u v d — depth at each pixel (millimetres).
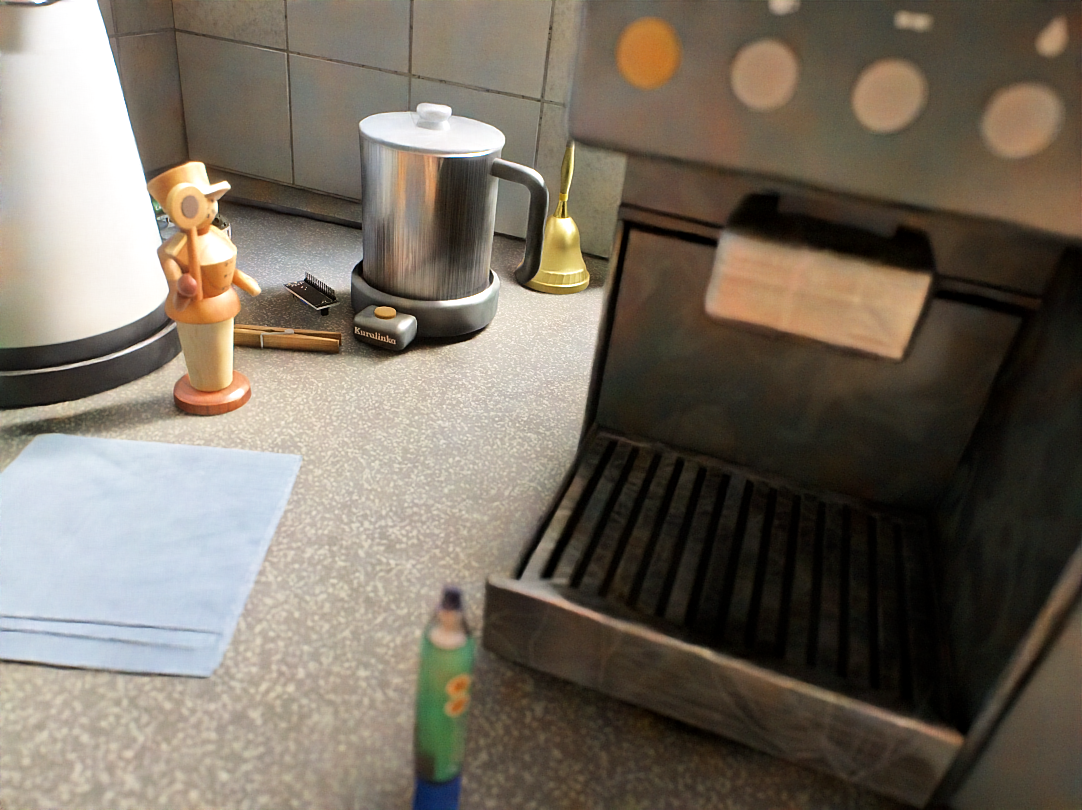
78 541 373
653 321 383
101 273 467
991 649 276
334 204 809
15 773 282
